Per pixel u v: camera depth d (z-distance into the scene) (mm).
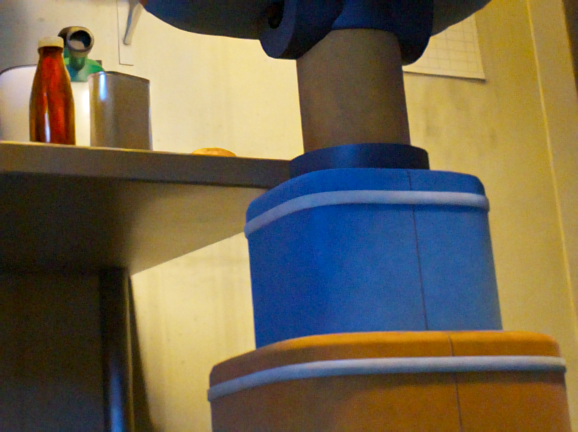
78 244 2017
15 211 1795
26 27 2374
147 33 2470
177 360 2287
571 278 2681
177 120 2437
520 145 2744
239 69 2527
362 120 1380
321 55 1412
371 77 1397
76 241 1996
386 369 1204
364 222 1291
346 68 1399
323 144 1385
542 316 2629
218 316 2345
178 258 2350
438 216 1316
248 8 1453
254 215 1393
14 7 2377
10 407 2145
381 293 1271
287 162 1777
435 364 1218
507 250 2646
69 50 2047
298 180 1320
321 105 1398
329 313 1263
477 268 1313
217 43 2525
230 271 2383
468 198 1333
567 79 2848
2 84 1943
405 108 1416
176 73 2468
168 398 2259
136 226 1922
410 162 1365
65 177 1644
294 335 1290
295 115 2545
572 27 2895
